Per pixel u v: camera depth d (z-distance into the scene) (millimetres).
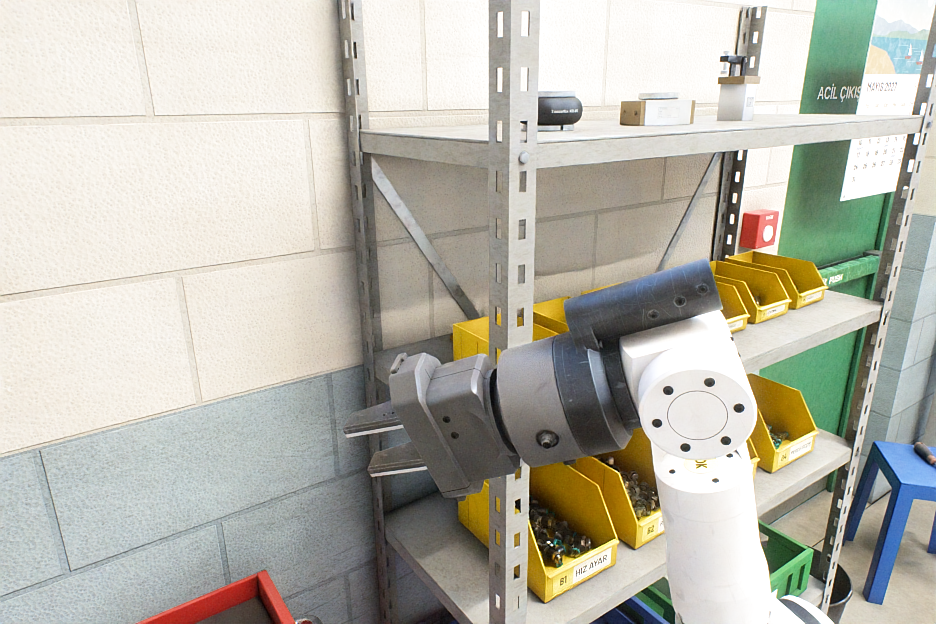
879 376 2531
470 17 1017
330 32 897
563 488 1107
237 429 972
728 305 1163
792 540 1480
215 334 915
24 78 720
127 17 759
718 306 391
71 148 761
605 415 404
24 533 842
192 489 956
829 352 2422
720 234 1547
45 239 770
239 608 976
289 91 886
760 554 457
